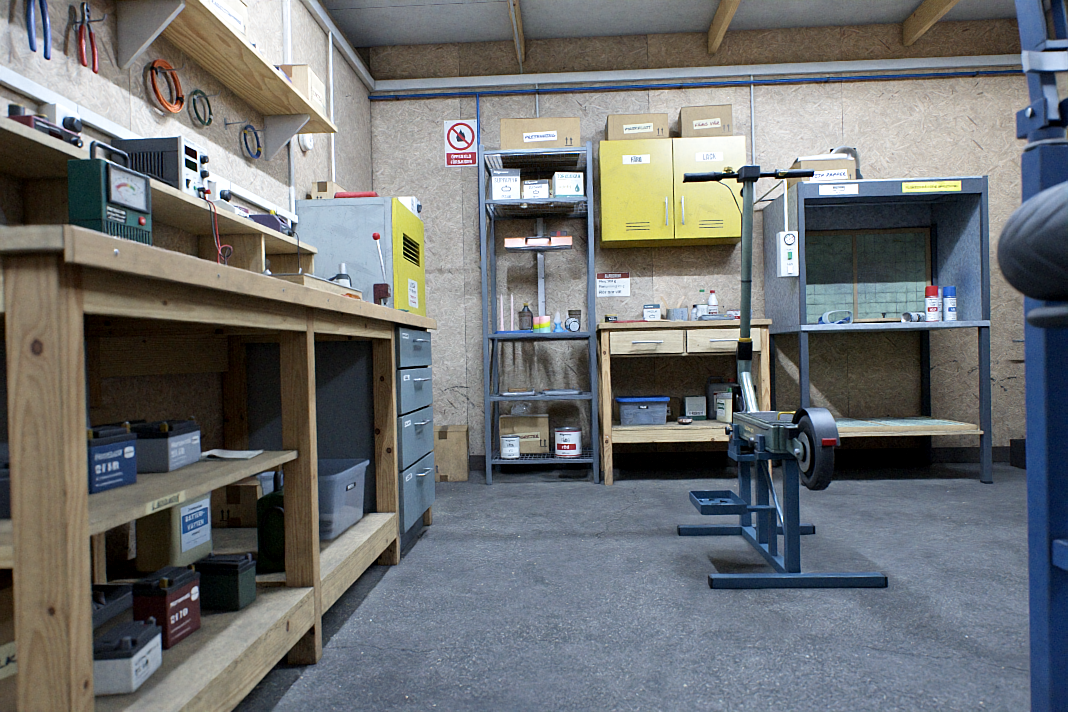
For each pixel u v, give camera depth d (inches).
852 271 167.87
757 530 101.30
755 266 175.98
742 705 57.67
